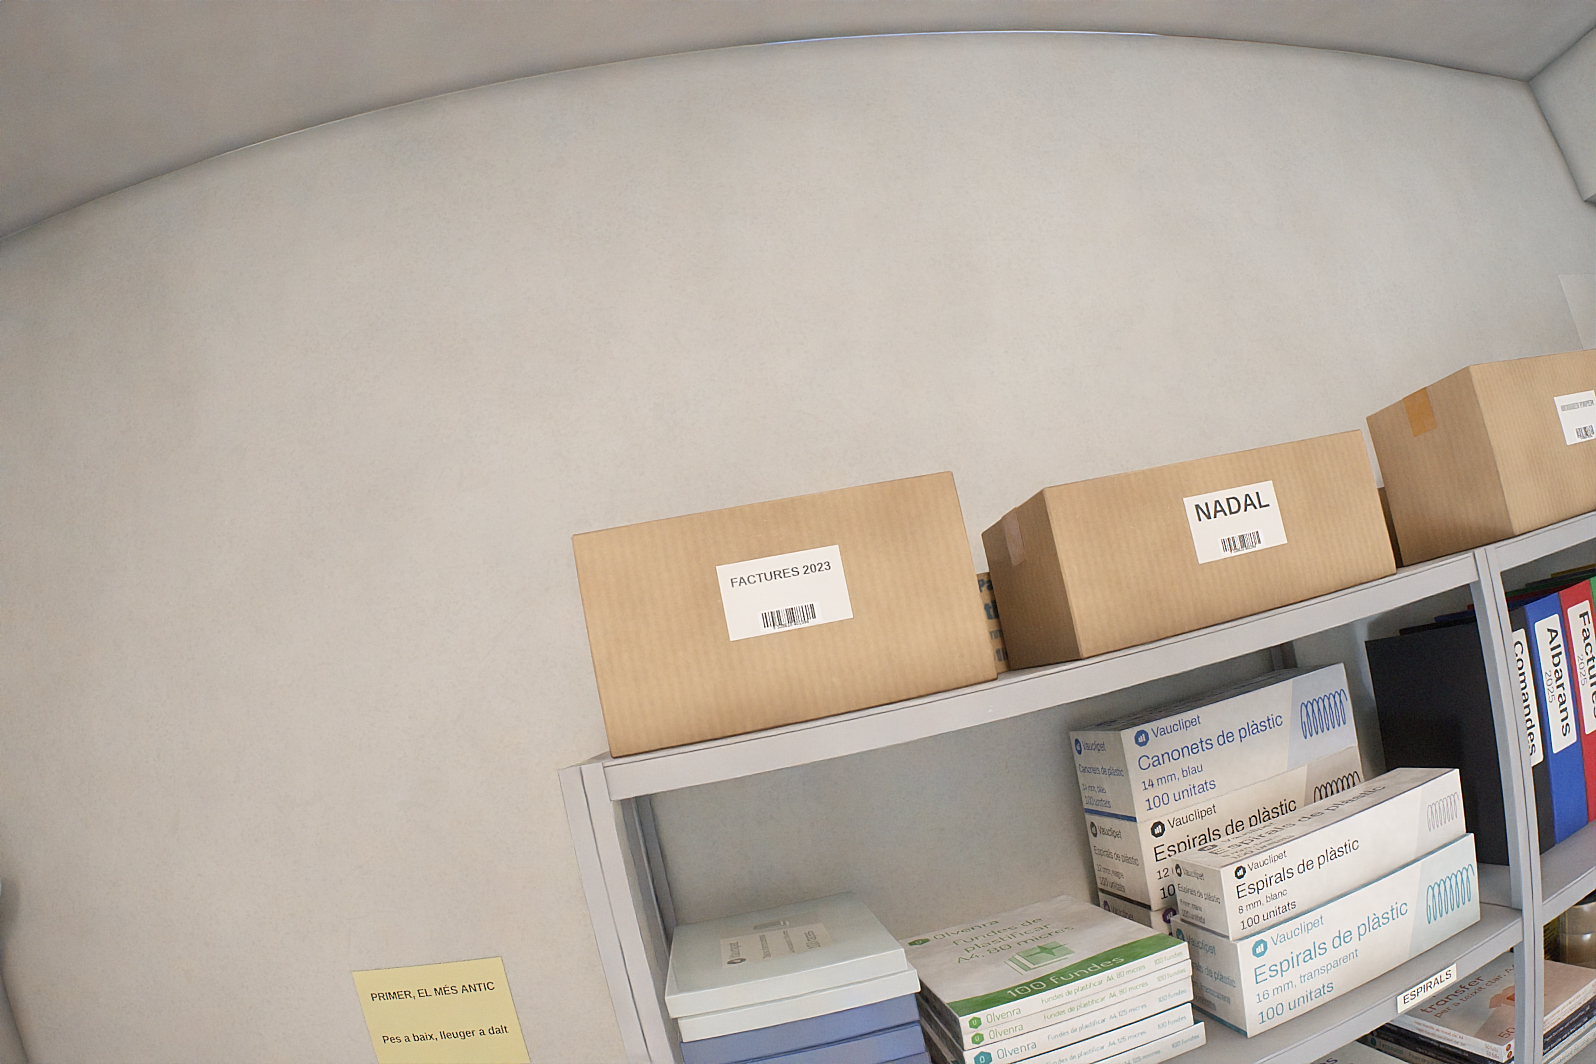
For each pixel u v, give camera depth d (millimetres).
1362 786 954
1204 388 1351
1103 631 812
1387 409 1080
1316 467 861
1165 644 786
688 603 773
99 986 978
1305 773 1041
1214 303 1382
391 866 1088
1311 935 807
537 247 1258
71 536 1092
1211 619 823
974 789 1203
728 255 1291
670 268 1277
